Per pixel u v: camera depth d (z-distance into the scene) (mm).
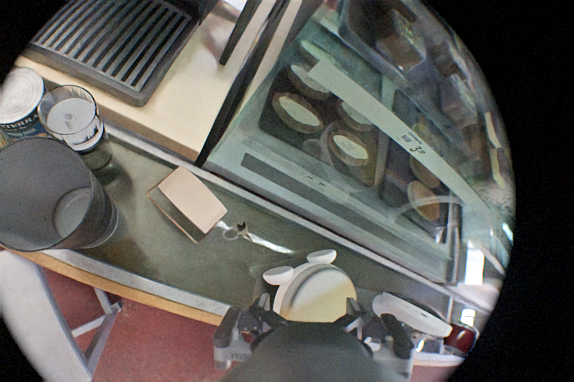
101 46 325
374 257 583
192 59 410
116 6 344
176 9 387
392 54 270
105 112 358
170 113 378
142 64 347
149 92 341
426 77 323
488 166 354
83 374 429
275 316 183
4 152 174
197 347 1169
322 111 537
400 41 249
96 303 1030
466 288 655
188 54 409
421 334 599
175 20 382
